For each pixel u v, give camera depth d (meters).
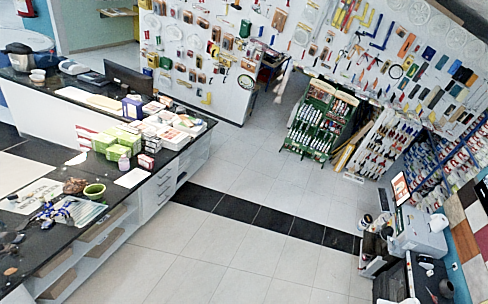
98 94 2.649
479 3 2.801
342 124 4.378
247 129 4.715
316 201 4.227
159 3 3.296
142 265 2.449
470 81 3.925
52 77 2.527
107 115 2.541
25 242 1.573
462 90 4.023
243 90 4.171
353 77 3.969
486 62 3.822
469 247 2.976
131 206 2.379
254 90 4.473
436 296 2.733
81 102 2.482
